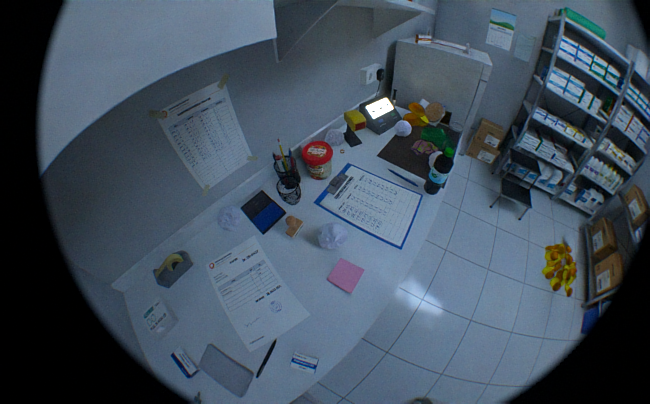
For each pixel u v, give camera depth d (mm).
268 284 348
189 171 385
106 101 61
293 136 706
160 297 186
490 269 897
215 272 339
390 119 927
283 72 555
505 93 1632
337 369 460
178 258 300
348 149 801
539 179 1320
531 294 570
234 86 434
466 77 817
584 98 705
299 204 573
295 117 678
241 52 411
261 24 174
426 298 841
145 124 251
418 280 962
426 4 1359
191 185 398
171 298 214
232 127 472
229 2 132
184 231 377
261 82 503
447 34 1787
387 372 426
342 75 813
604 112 585
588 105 696
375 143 834
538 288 576
